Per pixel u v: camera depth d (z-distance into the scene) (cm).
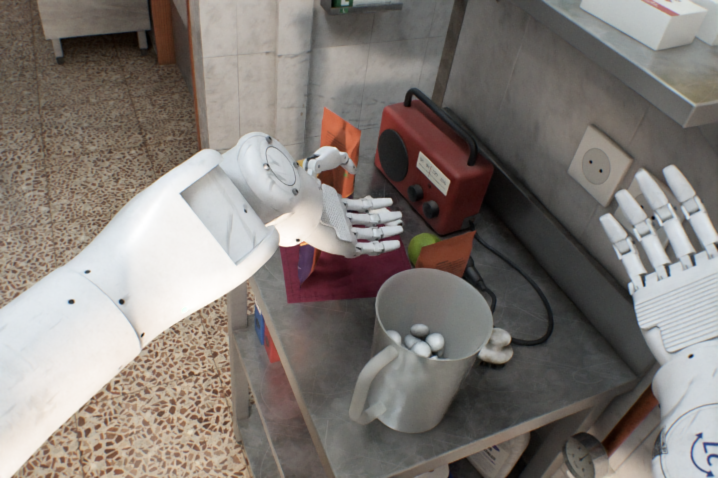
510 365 79.6
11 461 32.5
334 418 70.9
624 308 80.2
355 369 76.2
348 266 89.3
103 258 38.7
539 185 93.4
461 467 108.5
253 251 44.5
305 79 213.0
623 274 81.5
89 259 38.7
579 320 86.9
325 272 87.9
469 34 102.0
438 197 93.0
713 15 48.3
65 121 258.6
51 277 37.5
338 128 83.7
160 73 296.7
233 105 211.7
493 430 72.2
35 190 224.6
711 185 66.5
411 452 68.9
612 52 46.3
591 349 83.2
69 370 34.8
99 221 216.5
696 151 67.4
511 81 94.5
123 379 171.2
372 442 69.3
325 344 78.5
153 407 166.0
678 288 43.5
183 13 256.5
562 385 78.2
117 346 37.4
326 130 85.0
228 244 44.3
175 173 42.3
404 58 228.4
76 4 274.3
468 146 93.6
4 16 323.9
